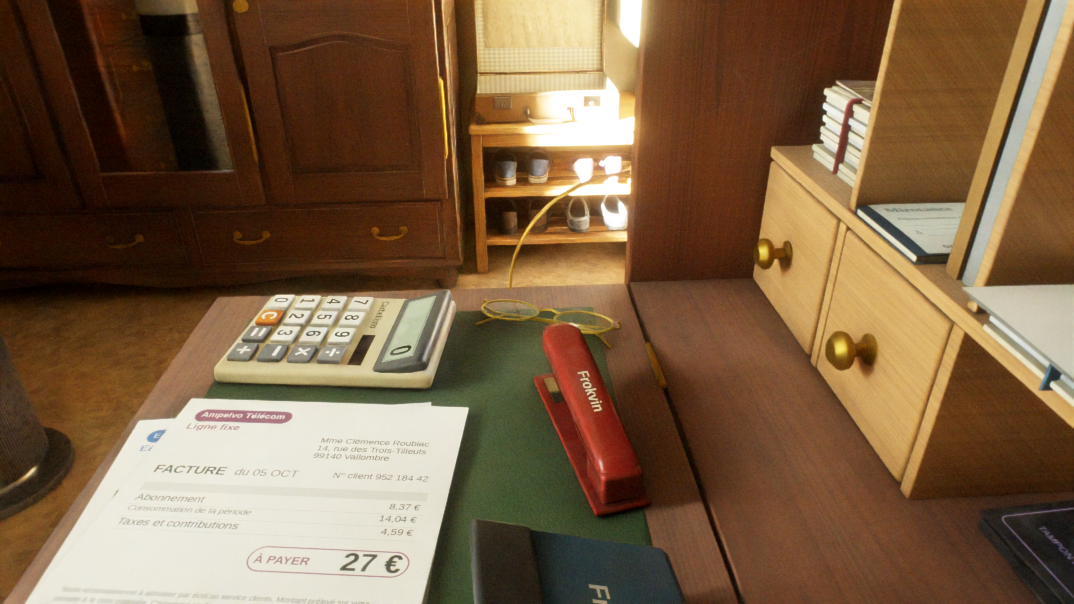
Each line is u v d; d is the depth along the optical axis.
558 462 0.476
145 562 0.399
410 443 0.486
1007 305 0.338
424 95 1.949
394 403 0.533
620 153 2.615
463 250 2.314
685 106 0.622
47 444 1.564
